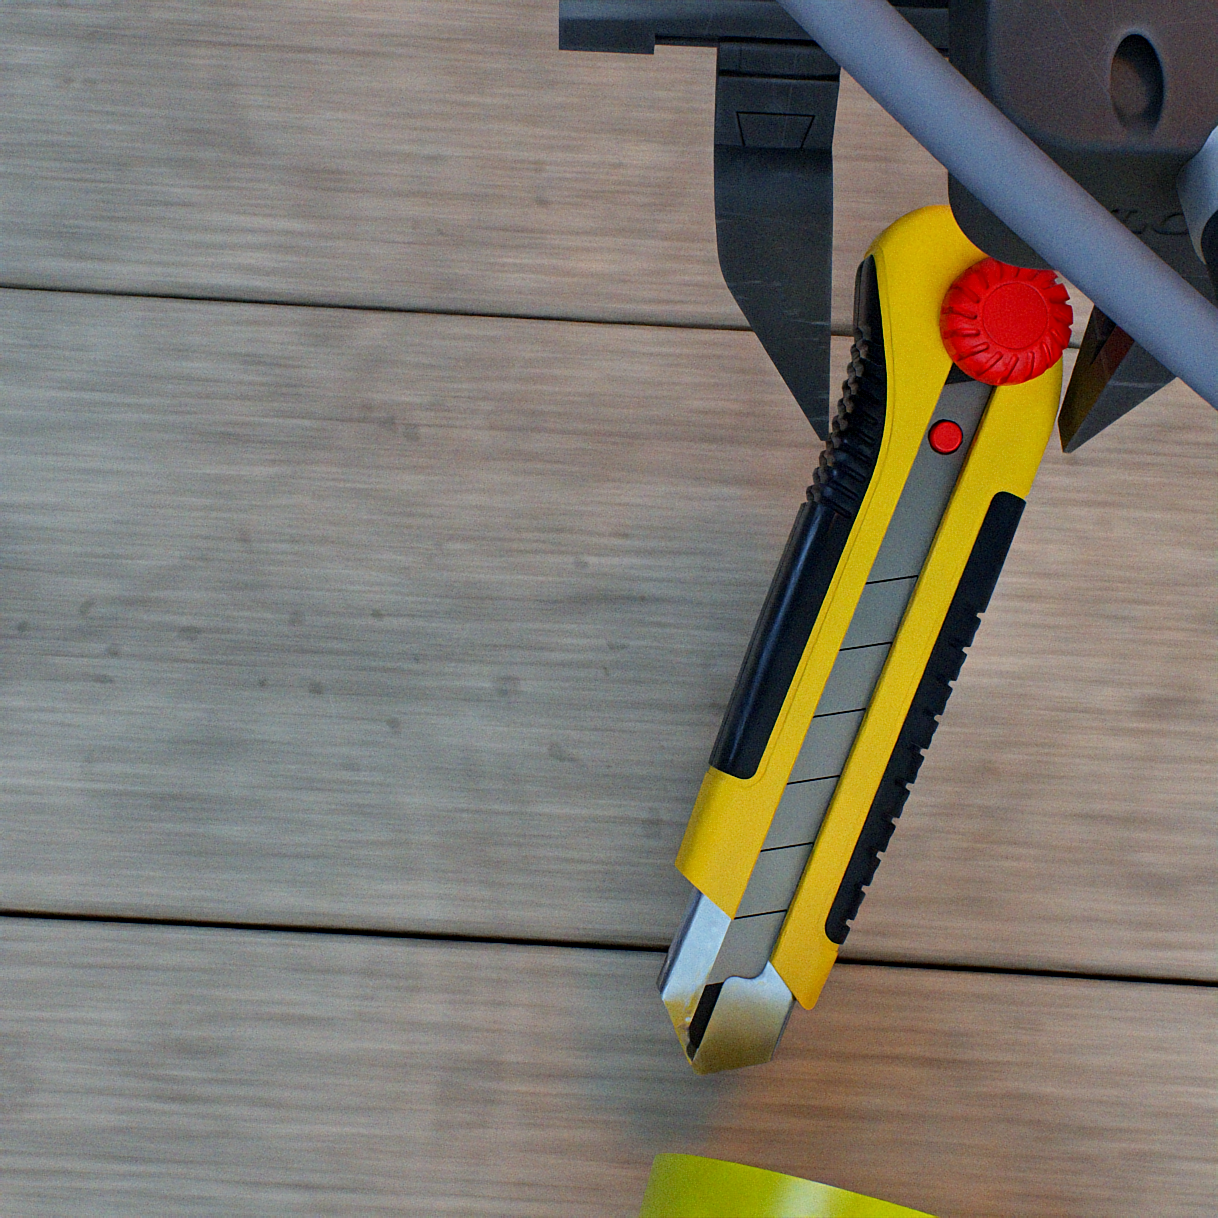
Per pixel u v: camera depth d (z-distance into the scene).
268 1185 0.375
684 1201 0.308
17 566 0.421
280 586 0.420
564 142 0.464
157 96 0.467
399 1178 0.375
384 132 0.464
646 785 0.405
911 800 0.404
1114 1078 0.384
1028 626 0.419
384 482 0.430
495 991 0.389
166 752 0.406
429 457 0.432
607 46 0.295
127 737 0.407
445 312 0.450
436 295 0.448
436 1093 0.381
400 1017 0.387
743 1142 0.379
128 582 0.420
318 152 0.462
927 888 0.397
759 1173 0.299
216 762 0.406
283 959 0.391
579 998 0.388
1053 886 0.398
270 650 0.415
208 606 0.418
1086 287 0.162
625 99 0.469
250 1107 0.380
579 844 0.400
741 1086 0.382
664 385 0.440
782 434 0.436
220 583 0.421
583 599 0.420
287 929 0.401
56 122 0.464
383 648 0.415
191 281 0.449
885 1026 0.387
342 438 0.434
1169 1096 0.383
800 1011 0.388
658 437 0.435
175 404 0.436
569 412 0.437
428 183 0.459
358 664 0.414
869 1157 0.378
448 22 0.476
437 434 0.435
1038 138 0.195
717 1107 0.381
